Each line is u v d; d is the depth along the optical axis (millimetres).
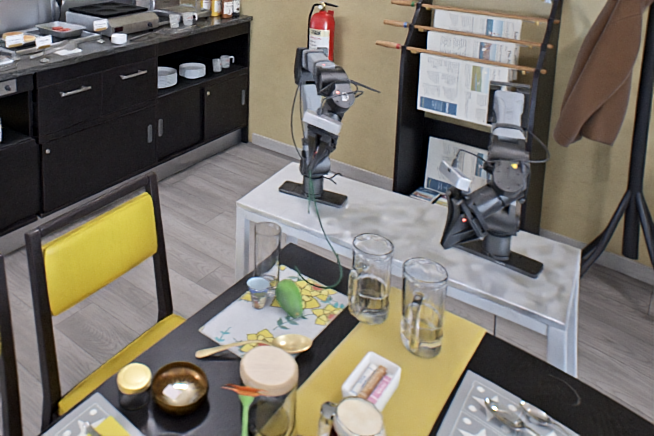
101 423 1089
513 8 3004
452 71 2930
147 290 2635
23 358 2252
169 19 3762
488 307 1419
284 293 1374
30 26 3554
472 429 1105
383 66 3495
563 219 2976
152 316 2474
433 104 3013
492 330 2431
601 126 2427
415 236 1644
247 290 1461
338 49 3674
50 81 2903
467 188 1287
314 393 1164
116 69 3208
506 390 1195
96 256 1630
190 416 1112
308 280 1501
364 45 3557
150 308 2521
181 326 1338
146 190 1817
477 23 2973
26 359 2247
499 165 1286
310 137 1526
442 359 1255
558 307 1380
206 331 1322
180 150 3708
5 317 1408
